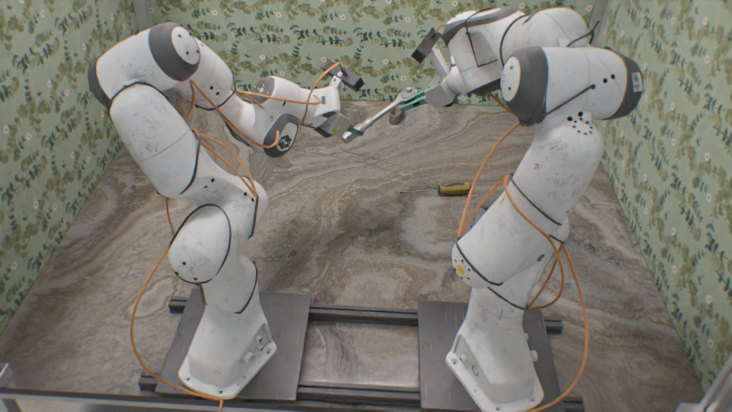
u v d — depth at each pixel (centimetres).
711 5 137.7
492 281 108.6
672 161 152.5
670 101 155.1
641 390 133.7
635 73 93.3
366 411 129.5
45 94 156.8
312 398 129.8
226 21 214.5
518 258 106.9
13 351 139.4
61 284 155.7
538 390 128.1
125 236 170.1
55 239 165.1
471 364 129.0
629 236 173.0
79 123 175.3
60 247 166.3
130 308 149.8
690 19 146.9
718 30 134.3
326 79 226.2
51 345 140.9
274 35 216.7
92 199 182.6
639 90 93.6
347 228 174.0
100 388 132.2
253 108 146.4
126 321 146.6
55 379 133.8
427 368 133.0
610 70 92.2
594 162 92.7
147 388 131.1
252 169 195.5
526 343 127.9
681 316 144.4
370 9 208.8
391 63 220.7
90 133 182.2
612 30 197.0
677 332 146.0
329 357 139.3
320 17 211.6
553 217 100.8
